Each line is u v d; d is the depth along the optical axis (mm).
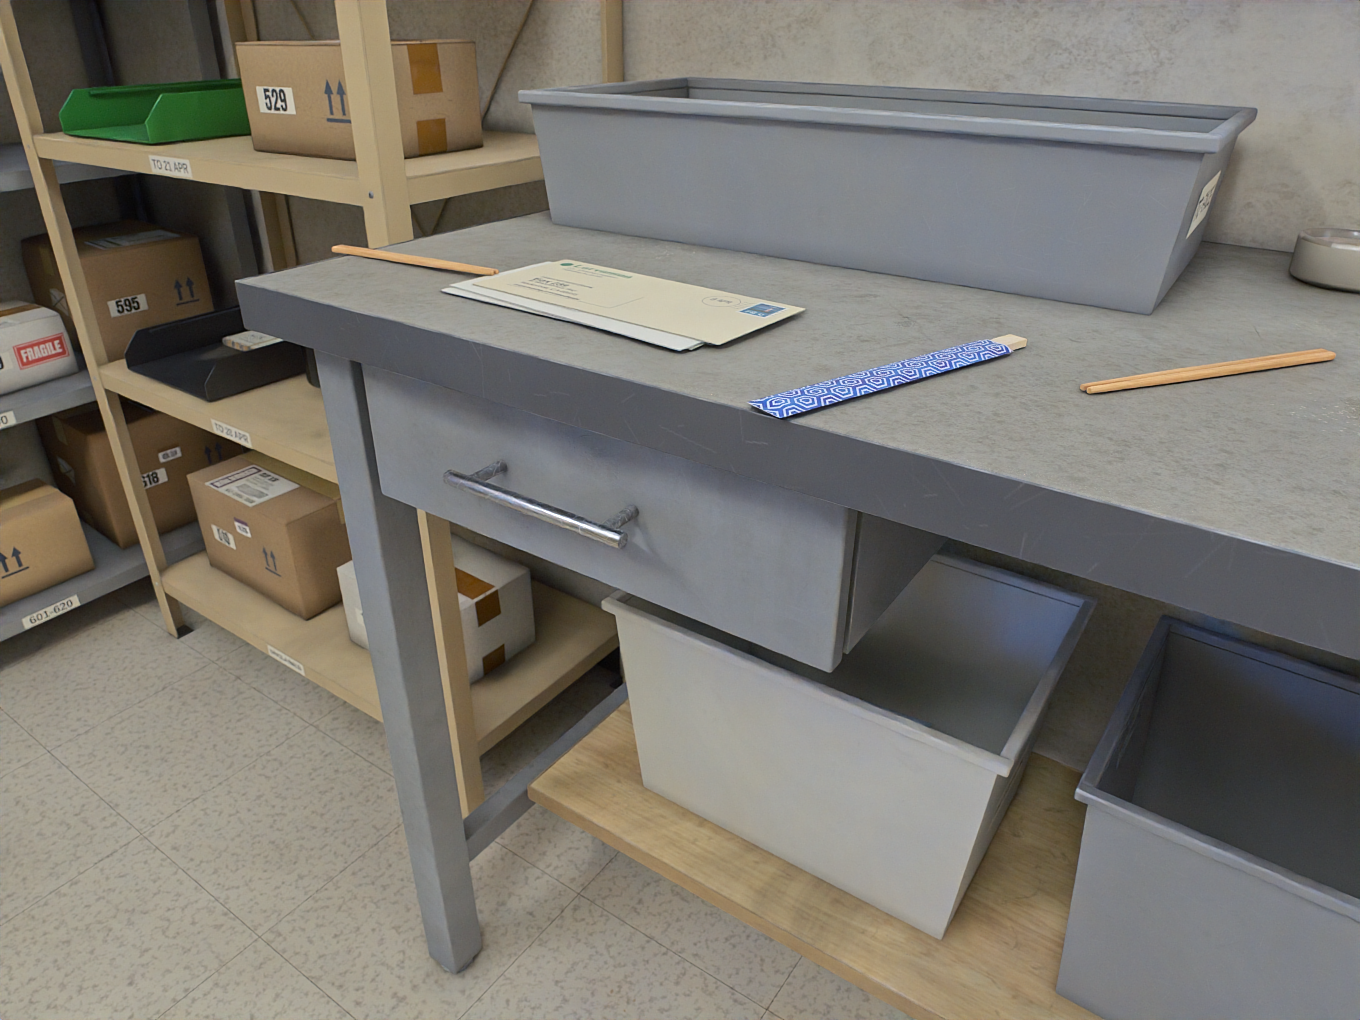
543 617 1651
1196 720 1017
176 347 1612
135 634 1829
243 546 1665
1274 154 861
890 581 663
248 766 1509
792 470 508
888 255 773
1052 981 936
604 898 1288
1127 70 904
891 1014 1136
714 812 1113
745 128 791
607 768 1207
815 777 976
